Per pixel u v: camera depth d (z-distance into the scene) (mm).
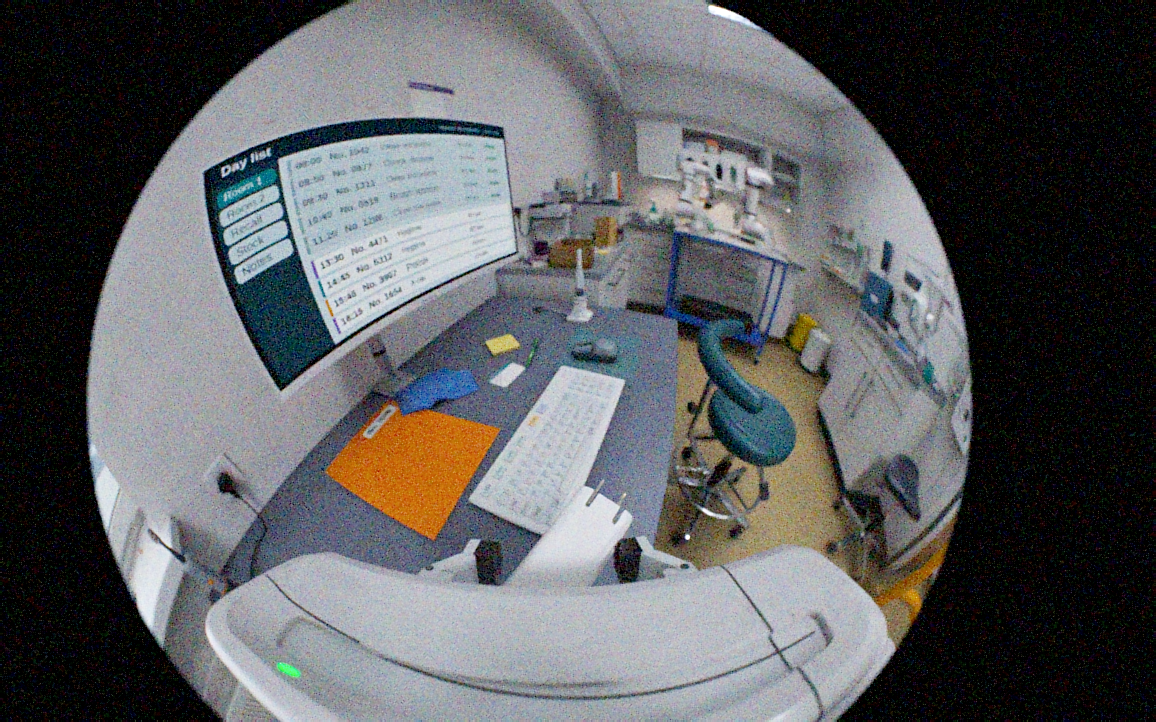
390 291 335
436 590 68
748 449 614
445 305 835
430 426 527
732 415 697
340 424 565
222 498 279
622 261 1281
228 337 277
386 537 359
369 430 533
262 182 115
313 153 145
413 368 708
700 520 996
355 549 340
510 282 1035
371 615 51
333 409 555
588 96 1267
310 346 258
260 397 371
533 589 72
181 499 179
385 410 578
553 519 358
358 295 294
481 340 780
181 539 154
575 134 1291
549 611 60
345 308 284
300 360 251
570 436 467
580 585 98
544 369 643
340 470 454
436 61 309
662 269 2160
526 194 1047
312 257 218
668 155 1532
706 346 624
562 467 425
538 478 411
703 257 1889
